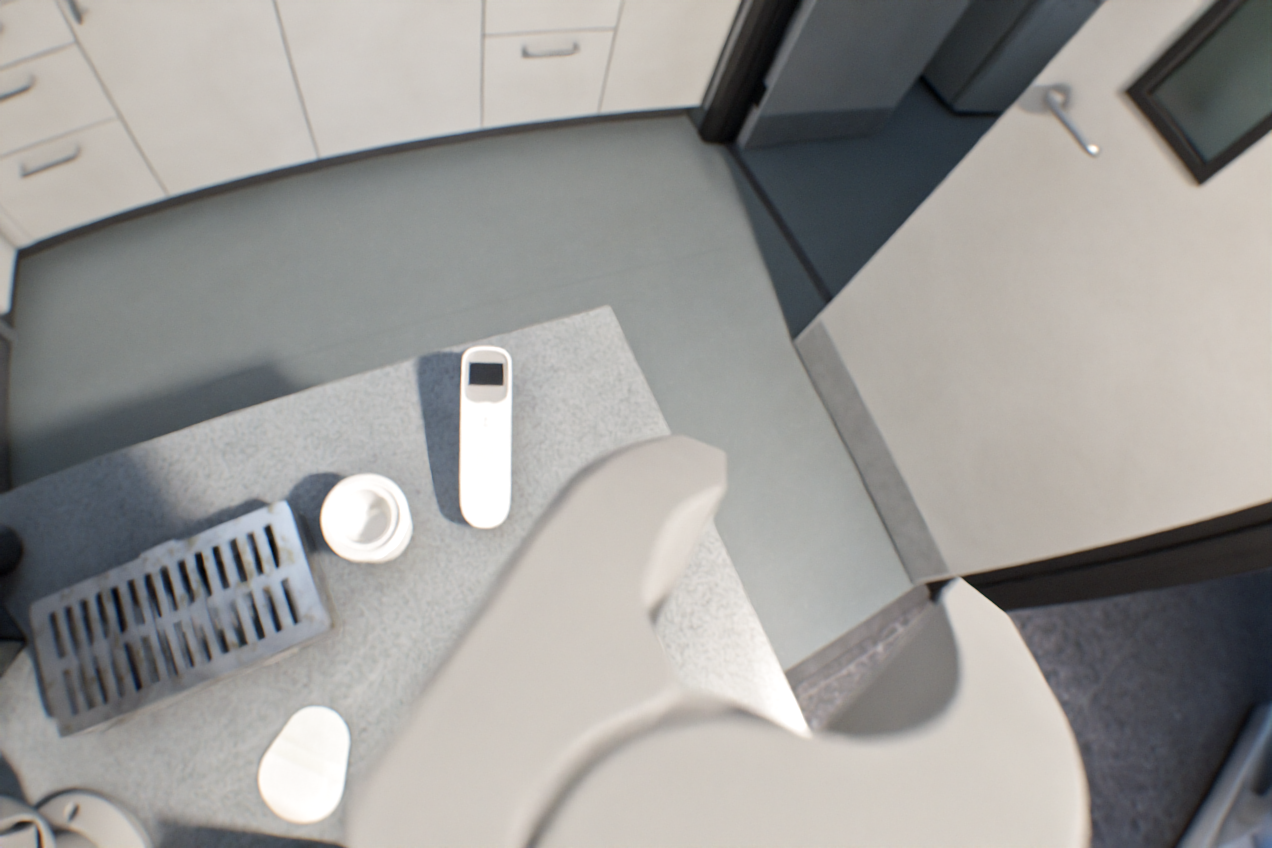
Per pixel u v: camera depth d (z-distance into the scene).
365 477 0.350
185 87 1.057
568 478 0.430
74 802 0.248
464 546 0.391
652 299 1.655
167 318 1.266
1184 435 0.753
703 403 1.558
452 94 1.467
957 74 2.503
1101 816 1.346
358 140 1.459
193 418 1.196
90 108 0.957
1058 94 0.769
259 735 0.308
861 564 1.485
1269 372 0.607
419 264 1.510
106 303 1.232
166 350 1.236
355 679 0.339
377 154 1.610
